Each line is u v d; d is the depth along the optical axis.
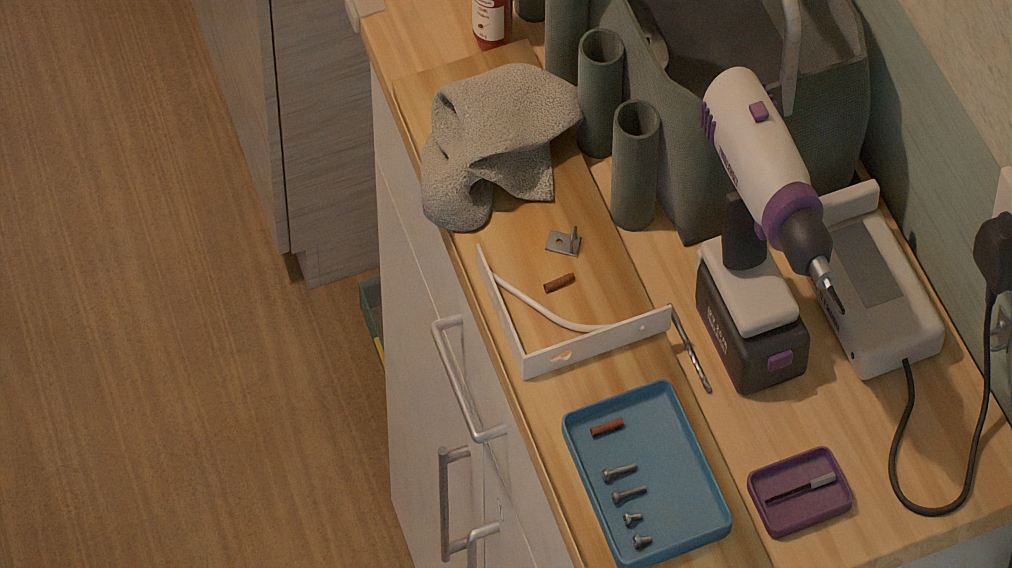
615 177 2.168
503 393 2.164
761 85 2.013
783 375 2.075
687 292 2.152
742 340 2.055
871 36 2.193
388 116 2.400
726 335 2.071
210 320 3.210
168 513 3.012
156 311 3.219
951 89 2.052
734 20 2.361
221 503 3.022
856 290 2.107
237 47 3.131
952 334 2.122
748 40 2.343
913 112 2.139
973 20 1.983
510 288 2.121
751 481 2.014
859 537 1.986
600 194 2.226
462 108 2.181
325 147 3.090
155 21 3.571
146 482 3.042
